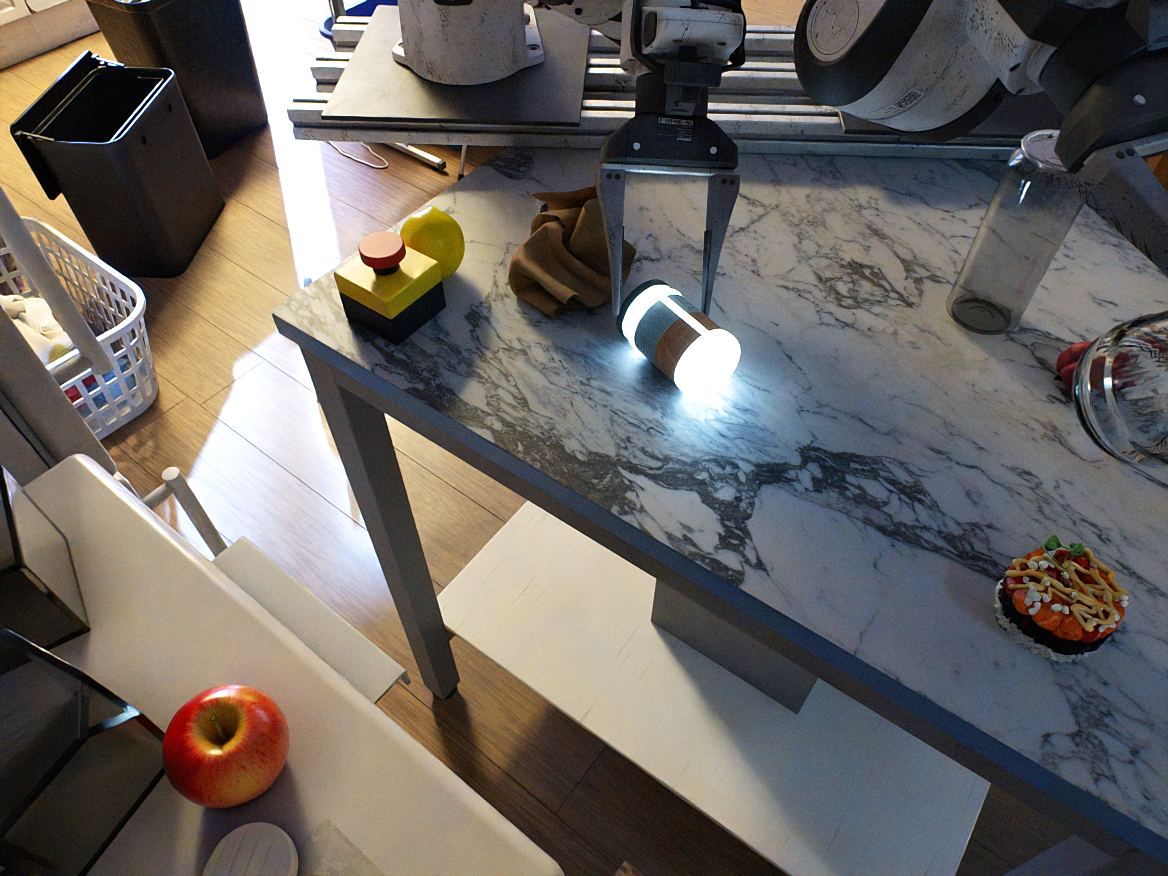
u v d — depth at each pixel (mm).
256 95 2649
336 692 593
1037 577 543
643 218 866
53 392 817
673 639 1280
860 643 553
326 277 806
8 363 767
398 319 724
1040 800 542
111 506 700
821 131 918
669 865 1286
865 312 768
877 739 1178
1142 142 424
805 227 854
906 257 820
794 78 979
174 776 499
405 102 934
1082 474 643
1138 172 403
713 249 693
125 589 648
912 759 1159
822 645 563
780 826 1103
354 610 1577
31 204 2457
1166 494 630
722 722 1195
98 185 2012
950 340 743
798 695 1161
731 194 682
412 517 1059
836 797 1127
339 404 845
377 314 725
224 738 519
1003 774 548
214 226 2379
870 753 1165
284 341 2064
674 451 661
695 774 1148
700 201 885
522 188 903
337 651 631
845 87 532
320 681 598
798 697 1165
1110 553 597
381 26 1062
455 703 1457
